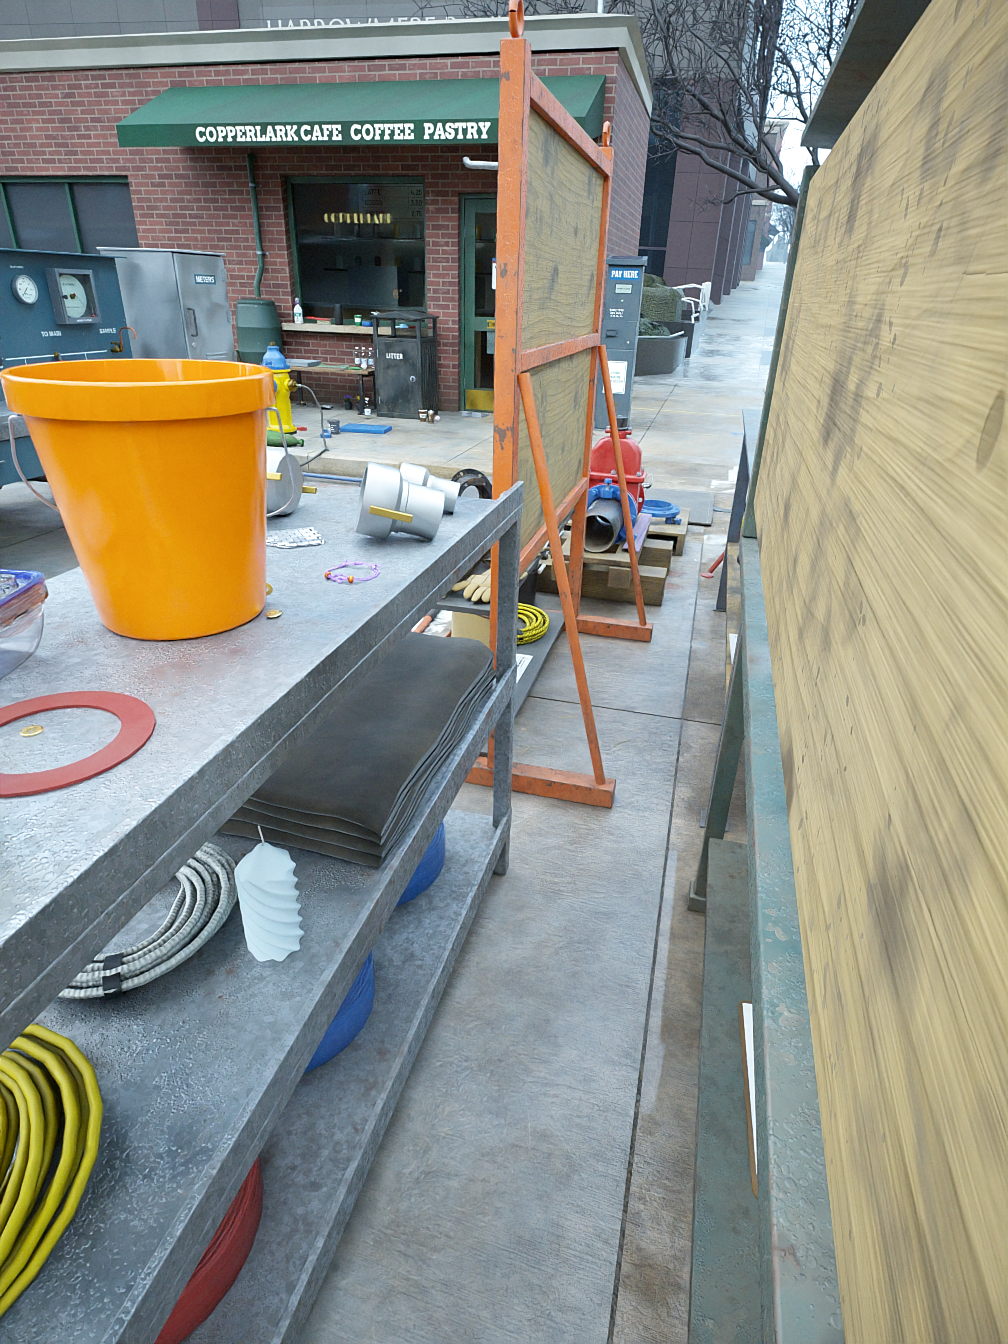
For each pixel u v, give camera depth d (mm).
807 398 756
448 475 5914
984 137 298
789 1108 401
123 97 8142
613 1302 1063
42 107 8401
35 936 429
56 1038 784
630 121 8102
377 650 854
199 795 562
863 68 742
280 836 1106
